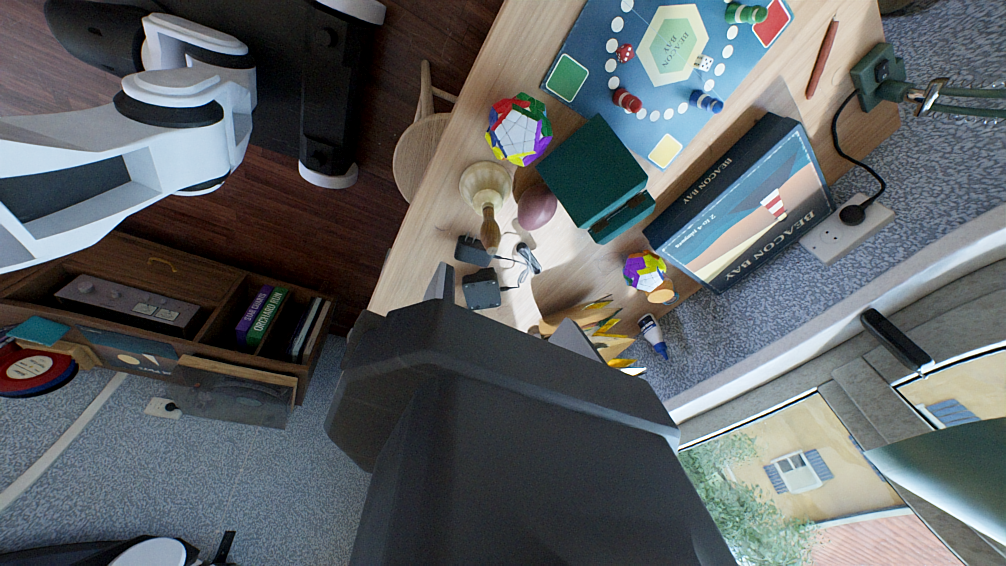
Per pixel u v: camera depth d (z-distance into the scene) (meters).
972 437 0.136
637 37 0.310
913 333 0.381
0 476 0.755
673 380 0.679
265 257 1.362
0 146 0.229
